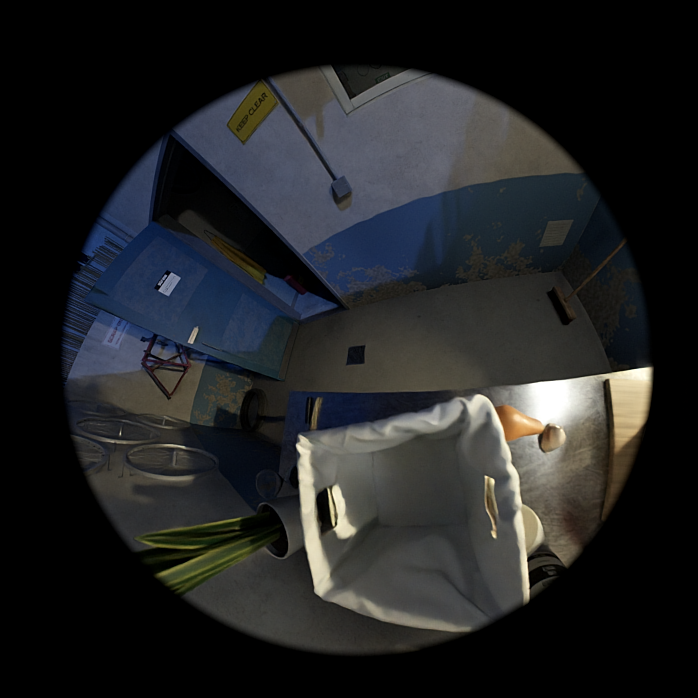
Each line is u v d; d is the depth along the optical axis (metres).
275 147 0.426
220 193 1.235
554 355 0.700
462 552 0.125
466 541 0.144
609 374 0.132
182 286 0.918
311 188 0.666
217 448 1.023
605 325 0.449
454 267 1.106
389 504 0.264
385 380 1.310
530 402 0.221
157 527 0.177
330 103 0.265
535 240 0.658
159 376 1.208
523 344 0.846
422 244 0.978
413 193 0.658
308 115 0.307
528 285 0.915
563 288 0.733
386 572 0.127
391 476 0.293
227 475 0.670
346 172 0.583
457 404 0.134
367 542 0.189
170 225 0.731
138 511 0.178
